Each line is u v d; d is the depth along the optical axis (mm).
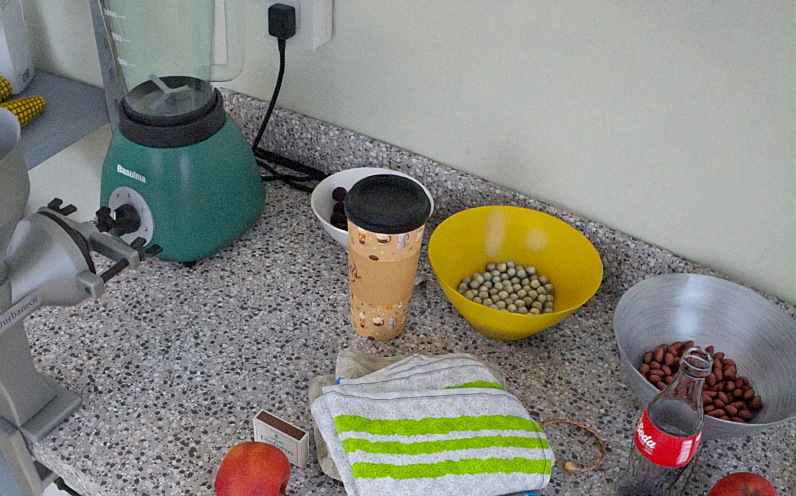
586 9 735
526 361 826
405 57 894
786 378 727
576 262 838
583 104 800
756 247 778
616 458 741
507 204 913
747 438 755
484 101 869
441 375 735
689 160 766
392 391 722
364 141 984
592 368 819
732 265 807
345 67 953
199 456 748
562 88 803
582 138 825
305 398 795
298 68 996
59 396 785
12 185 565
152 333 859
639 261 852
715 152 744
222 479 668
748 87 686
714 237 801
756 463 734
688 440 616
